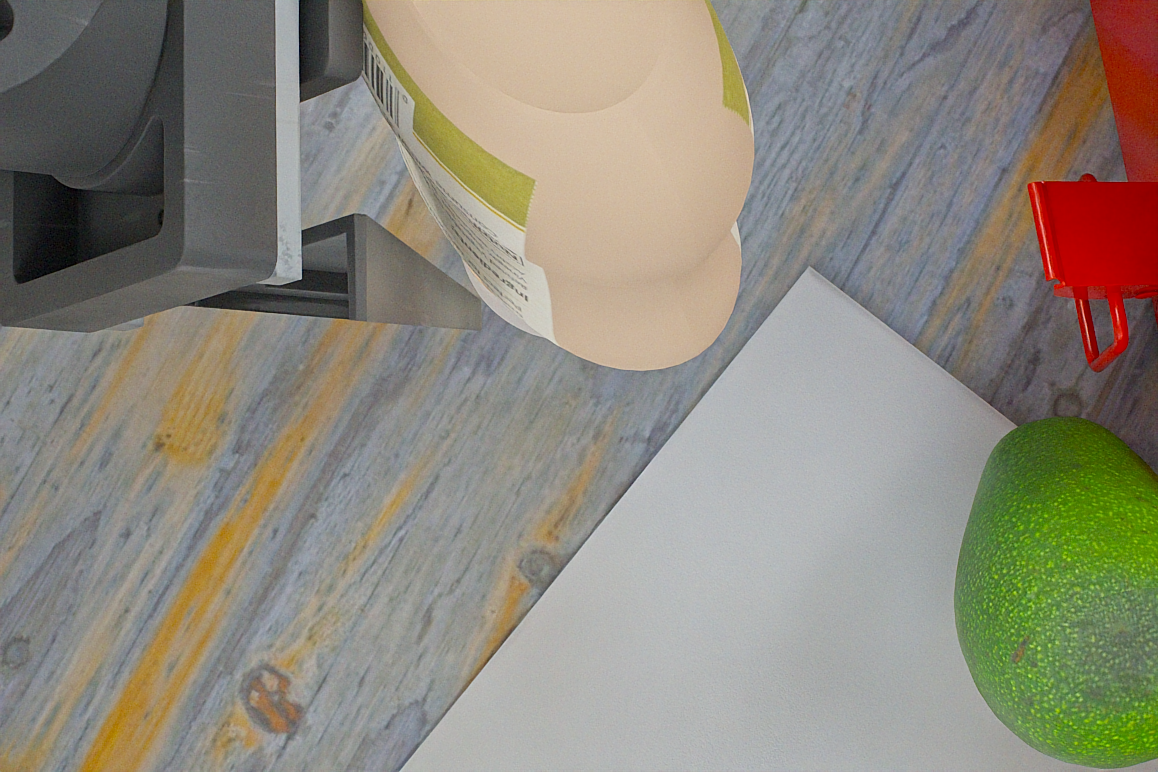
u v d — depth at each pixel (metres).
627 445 0.677
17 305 0.496
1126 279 0.621
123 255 0.463
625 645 0.666
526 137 0.454
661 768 0.661
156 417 0.678
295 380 0.679
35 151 0.459
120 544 0.672
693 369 0.680
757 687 0.665
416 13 0.455
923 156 0.689
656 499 0.672
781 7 0.695
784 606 0.668
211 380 0.679
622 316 0.540
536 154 0.455
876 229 0.686
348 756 0.664
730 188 0.474
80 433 0.677
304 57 0.470
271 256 0.457
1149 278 0.625
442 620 0.669
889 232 0.686
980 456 0.674
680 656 0.666
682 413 0.678
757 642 0.666
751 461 0.674
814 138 0.690
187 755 0.664
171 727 0.665
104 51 0.450
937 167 0.688
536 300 0.547
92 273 0.472
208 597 0.670
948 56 0.693
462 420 0.678
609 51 0.454
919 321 0.682
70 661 0.668
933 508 0.672
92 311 0.486
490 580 0.671
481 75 0.452
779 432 0.675
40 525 0.673
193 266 0.449
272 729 0.665
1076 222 0.616
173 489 0.675
